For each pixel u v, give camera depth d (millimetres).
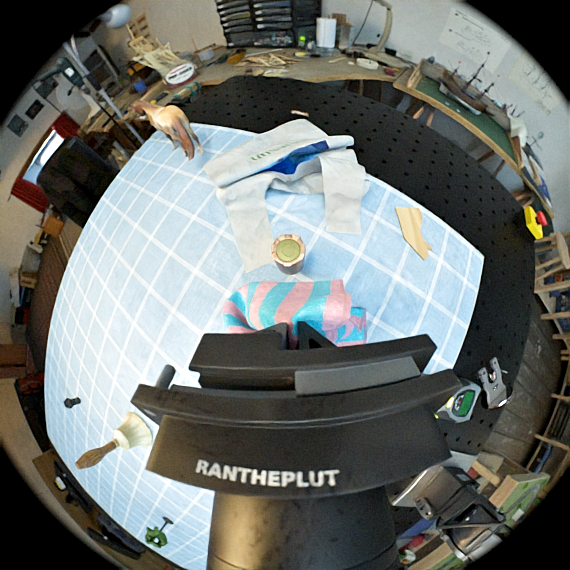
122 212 312
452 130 850
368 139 314
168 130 233
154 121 231
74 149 442
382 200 280
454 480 132
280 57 510
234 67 515
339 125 321
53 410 224
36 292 1282
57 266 1295
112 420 229
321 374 51
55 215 1351
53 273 1285
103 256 295
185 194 303
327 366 52
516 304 231
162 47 316
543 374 760
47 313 1191
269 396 51
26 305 1183
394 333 243
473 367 221
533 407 702
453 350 230
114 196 326
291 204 285
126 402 237
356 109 334
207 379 58
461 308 241
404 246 264
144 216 302
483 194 279
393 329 244
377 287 256
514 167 366
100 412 232
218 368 52
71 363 254
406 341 55
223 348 59
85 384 244
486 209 272
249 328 217
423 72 456
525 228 235
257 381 58
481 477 426
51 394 236
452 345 232
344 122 323
